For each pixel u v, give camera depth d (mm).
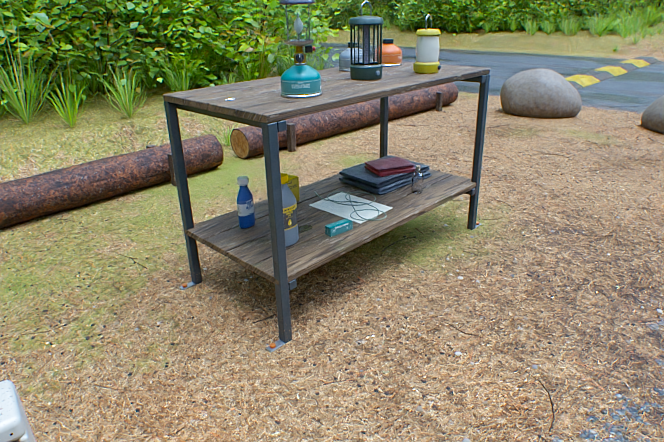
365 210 1661
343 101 1253
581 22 9393
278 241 1218
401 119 3819
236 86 1491
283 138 3029
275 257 1240
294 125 3010
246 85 1504
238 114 1167
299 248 1419
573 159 2777
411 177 1886
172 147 1457
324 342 1337
